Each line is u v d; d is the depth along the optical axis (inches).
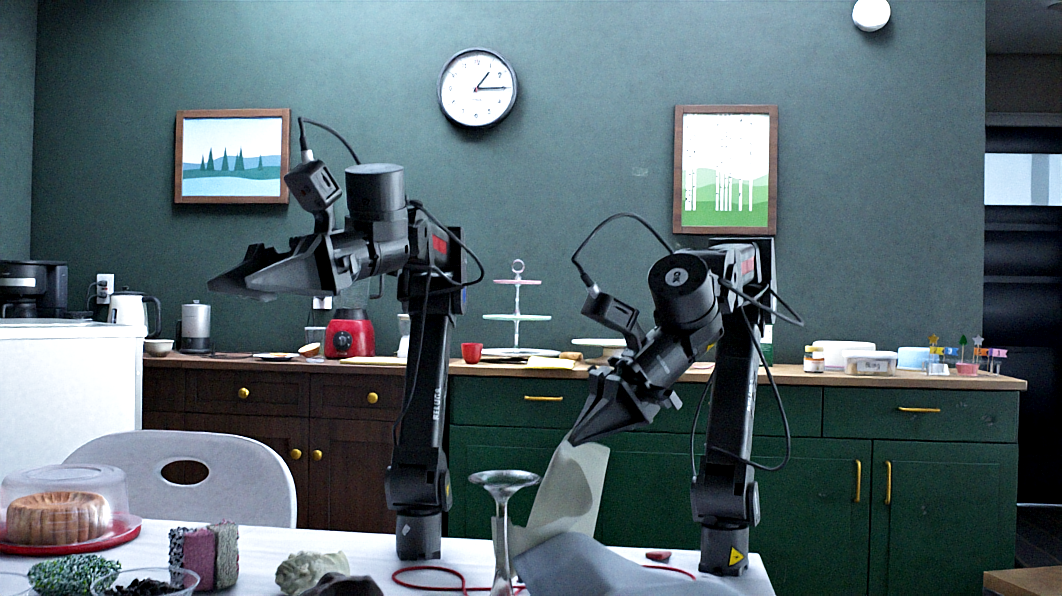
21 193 142.33
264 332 139.54
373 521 120.38
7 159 138.87
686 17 131.41
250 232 139.85
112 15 142.93
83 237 143.49
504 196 134.80
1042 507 191.99
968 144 126.36
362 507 120.58
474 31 135.40
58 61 144.14
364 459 120.54
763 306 39.60
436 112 136.12
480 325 135.24
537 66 134.18
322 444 120.96
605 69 132.91
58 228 144.06
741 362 48.07
